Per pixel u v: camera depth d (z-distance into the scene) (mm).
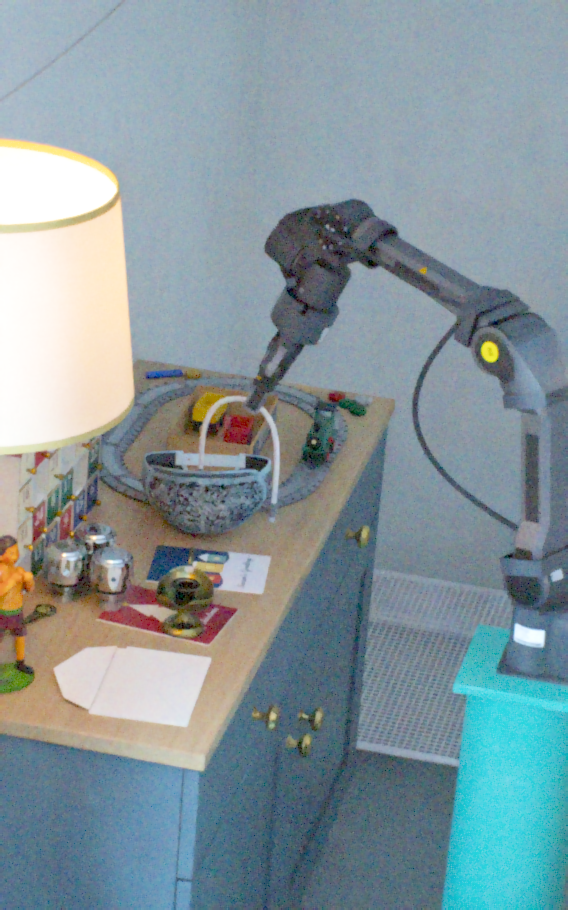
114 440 3707
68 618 3235
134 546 3427
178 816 3010
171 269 4196
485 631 3271
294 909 3831
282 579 3370
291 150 4653
